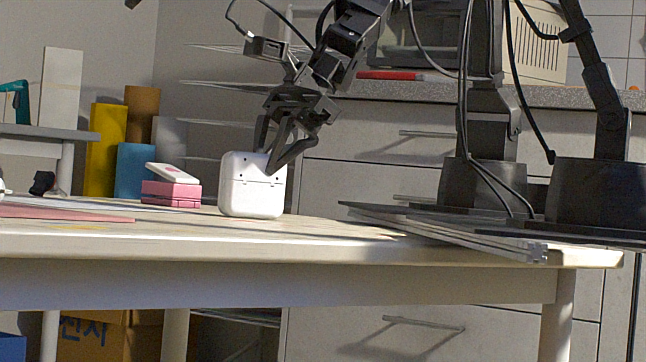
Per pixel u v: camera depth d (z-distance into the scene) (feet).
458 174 7.578
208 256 4.739
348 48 6.834
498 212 7.401
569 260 6.405
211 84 13.077
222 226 5.559
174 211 6.649
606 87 5.577
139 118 14.251
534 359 10.388
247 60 14.593
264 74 14.453
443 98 10.793
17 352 12.722
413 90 10.955
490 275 6.271
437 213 7.075
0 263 4.340
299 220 7.065
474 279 6.183
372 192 11.297
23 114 13.031
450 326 10.650
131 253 4.488
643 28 12.022
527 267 6.186
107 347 13.573
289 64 6.704
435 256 5.664
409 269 5.839
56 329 12.813
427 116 11.029
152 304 4.810
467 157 7.501
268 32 14.449
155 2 15.324
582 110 10.370
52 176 7.086
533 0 11.531
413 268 5.859
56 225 4.523
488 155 7.652
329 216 11.533
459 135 7.771
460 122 7.221
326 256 5.178
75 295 4.564
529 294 6.511
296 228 6.019
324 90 6.783
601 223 5.518
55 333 12.805
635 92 9.879
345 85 6.852
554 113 10.389
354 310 11.344
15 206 5.300
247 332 14.421
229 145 14.679
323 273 5.446
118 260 4.686
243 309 13.322
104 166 13.950
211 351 14.688
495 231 5.046
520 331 10.466
